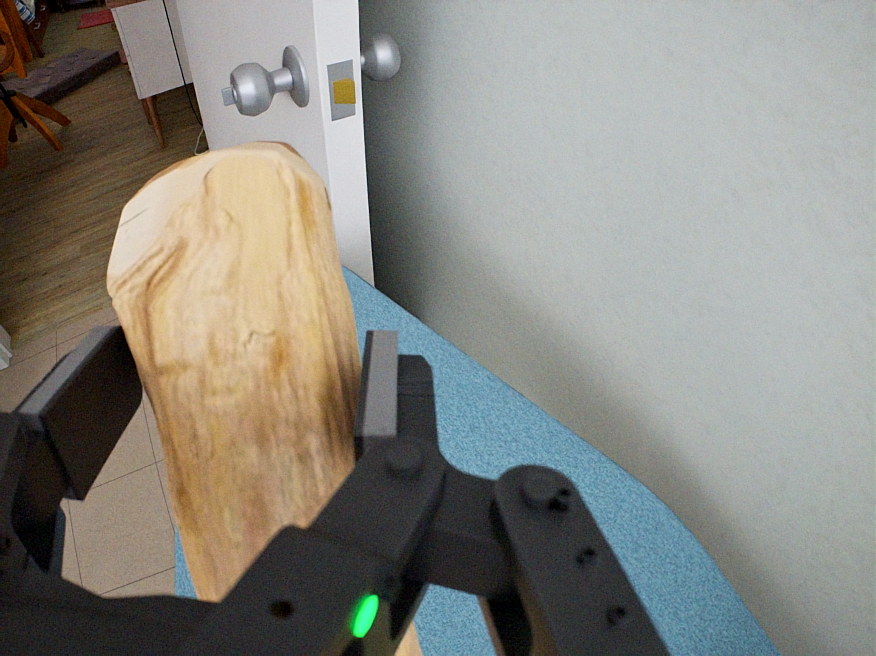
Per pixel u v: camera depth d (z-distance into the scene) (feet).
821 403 0.841
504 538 0.210
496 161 1.607
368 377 0.302
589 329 1.507
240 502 0.301
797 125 0.694
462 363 1.367
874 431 0.738
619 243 1.251
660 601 0.986
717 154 0.879
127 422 0.348
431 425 0.288
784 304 0.863
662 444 1.372
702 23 0.764
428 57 1.707
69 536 3.508
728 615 0.953
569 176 1.321
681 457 1.311
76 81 9.067
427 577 0.245
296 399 0.327
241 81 1.302
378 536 0.198
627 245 1.227
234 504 0.299
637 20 0.892
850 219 0.671
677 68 0.868
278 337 0.330
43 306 5.086
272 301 0.332
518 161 1.501
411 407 0.302
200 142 7.301
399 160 2.311
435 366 1.357
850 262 0.698
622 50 0.969
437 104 1.794
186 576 0.973
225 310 0.314
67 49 11.047
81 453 0.280
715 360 1.090
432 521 0.227
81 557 3.415
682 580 1.014
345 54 1.286
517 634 0.224
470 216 1.911
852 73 0.581
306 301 0.343
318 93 1.348
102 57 9.597
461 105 1.653
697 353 1.137
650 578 1.020
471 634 0.946
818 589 0.943
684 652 0.908
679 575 1.022
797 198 0.753
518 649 0.216
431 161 2.023
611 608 0.167
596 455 1.213
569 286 1.519
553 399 1.861
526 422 1.264
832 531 0.877
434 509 0.229
